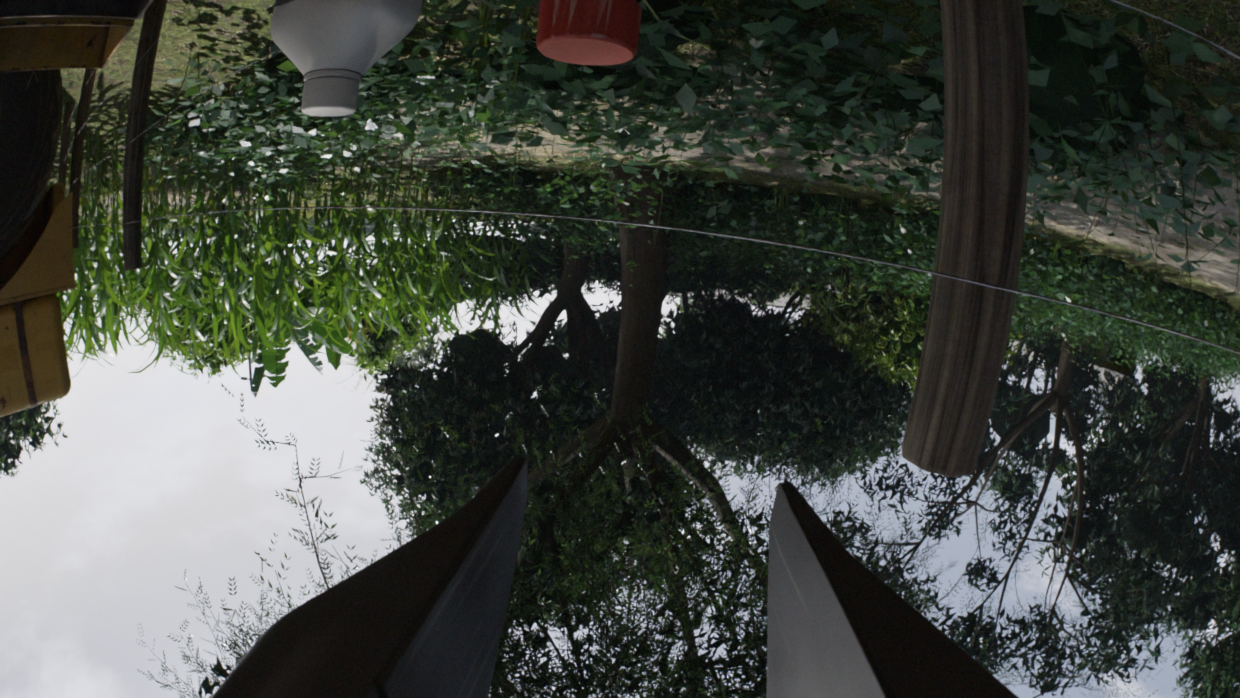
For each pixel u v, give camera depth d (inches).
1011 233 13.26
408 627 2.45
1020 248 13.42
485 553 3.57
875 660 2.39
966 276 14.18
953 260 14.59
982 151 12.97
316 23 9.49
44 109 38.27
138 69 43.26
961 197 13.94
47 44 27.28
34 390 46.81
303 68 10.26
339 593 2.58
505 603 4.19
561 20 6.20
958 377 14.89
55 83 38.70
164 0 41.99
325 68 10.21
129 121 45.37
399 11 10.03
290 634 2.17
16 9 14.91
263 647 2.03
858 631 2.65
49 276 46.61
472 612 3.34
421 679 2.49
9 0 13.58
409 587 2.76
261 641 2.07
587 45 6.57
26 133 36.50
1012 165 12.64
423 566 2.98
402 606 2.60
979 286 13.98
